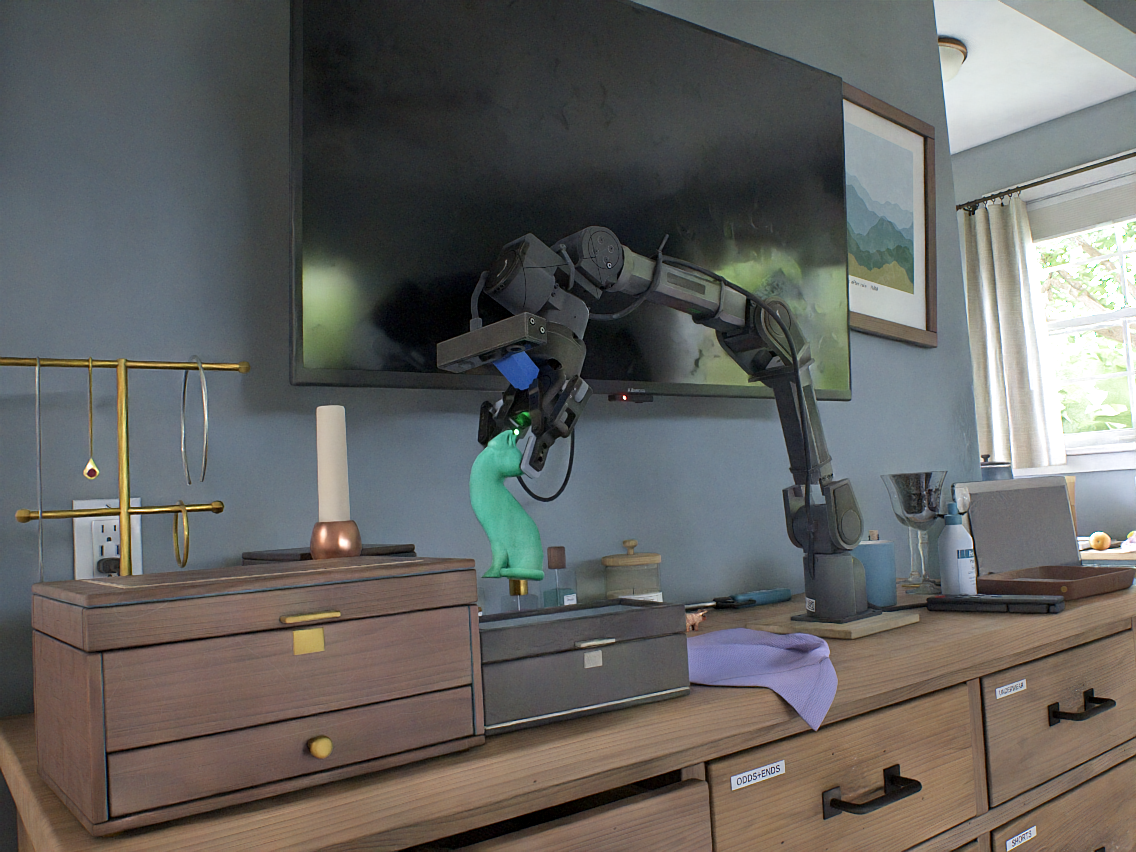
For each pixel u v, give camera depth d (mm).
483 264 1133
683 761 833
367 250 1042
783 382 1209
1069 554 2029
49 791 644
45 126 1014
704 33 1371
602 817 729
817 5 1889
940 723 1068
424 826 679
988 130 4120
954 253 2105
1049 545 1978
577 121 1225
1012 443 4030
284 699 612
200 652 581
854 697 938
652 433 1504
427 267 1087
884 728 1005
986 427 4218
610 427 1453
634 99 1285
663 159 1314
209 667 584
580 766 730
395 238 1063
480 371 1126
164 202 1084
